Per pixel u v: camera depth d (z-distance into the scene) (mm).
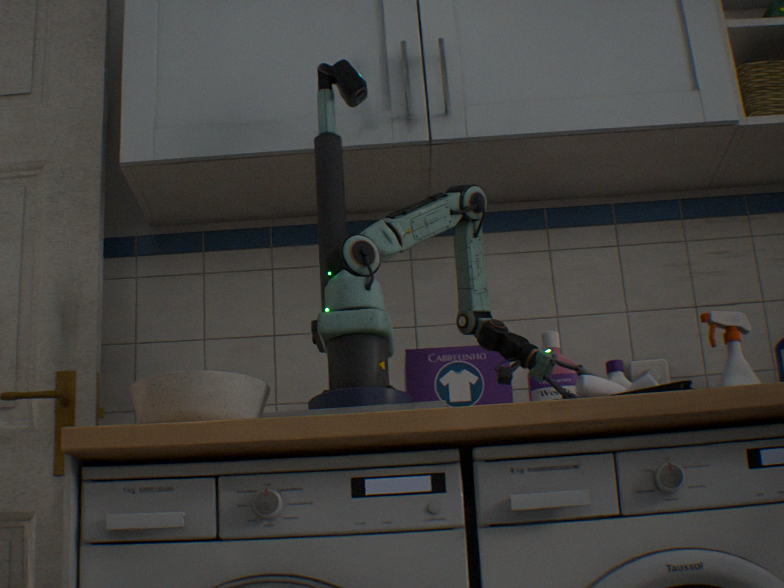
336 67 2383
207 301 2721
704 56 2457
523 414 1860
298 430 1890
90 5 2836
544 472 1880
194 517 1914
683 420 1869
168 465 1953
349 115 2493
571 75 2482
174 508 1923
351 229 2747
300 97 2530
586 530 1842
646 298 2611
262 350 2665
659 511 1837
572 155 2525
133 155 2513
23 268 2616
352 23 2584
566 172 2599
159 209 2722
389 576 1850
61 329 2538
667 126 2417
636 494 1849
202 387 2012
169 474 1948
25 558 2372
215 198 2677
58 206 2647
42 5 2868
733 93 2420
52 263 2597
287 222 2781
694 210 2673
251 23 2611
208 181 2598
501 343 2262
